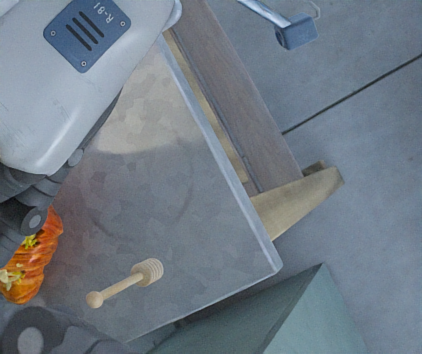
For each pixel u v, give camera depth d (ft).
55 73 0.933
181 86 1.555
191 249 1.566
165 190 1.579
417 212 4.067
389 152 4.108
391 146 4.100
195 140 1.539
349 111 4.187
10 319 0.536
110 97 1.025
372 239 4.197
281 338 2.563
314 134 4.290
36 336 0.505
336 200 4.271
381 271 4.188
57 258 1.719
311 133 4.297
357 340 3.854
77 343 0.491
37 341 0.503
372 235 4.195
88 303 1.269
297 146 4.341
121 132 1.611
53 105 0.950
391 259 4.157
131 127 1.600
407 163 4.068
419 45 3.962
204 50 3.776
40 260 1.593
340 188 4.254
